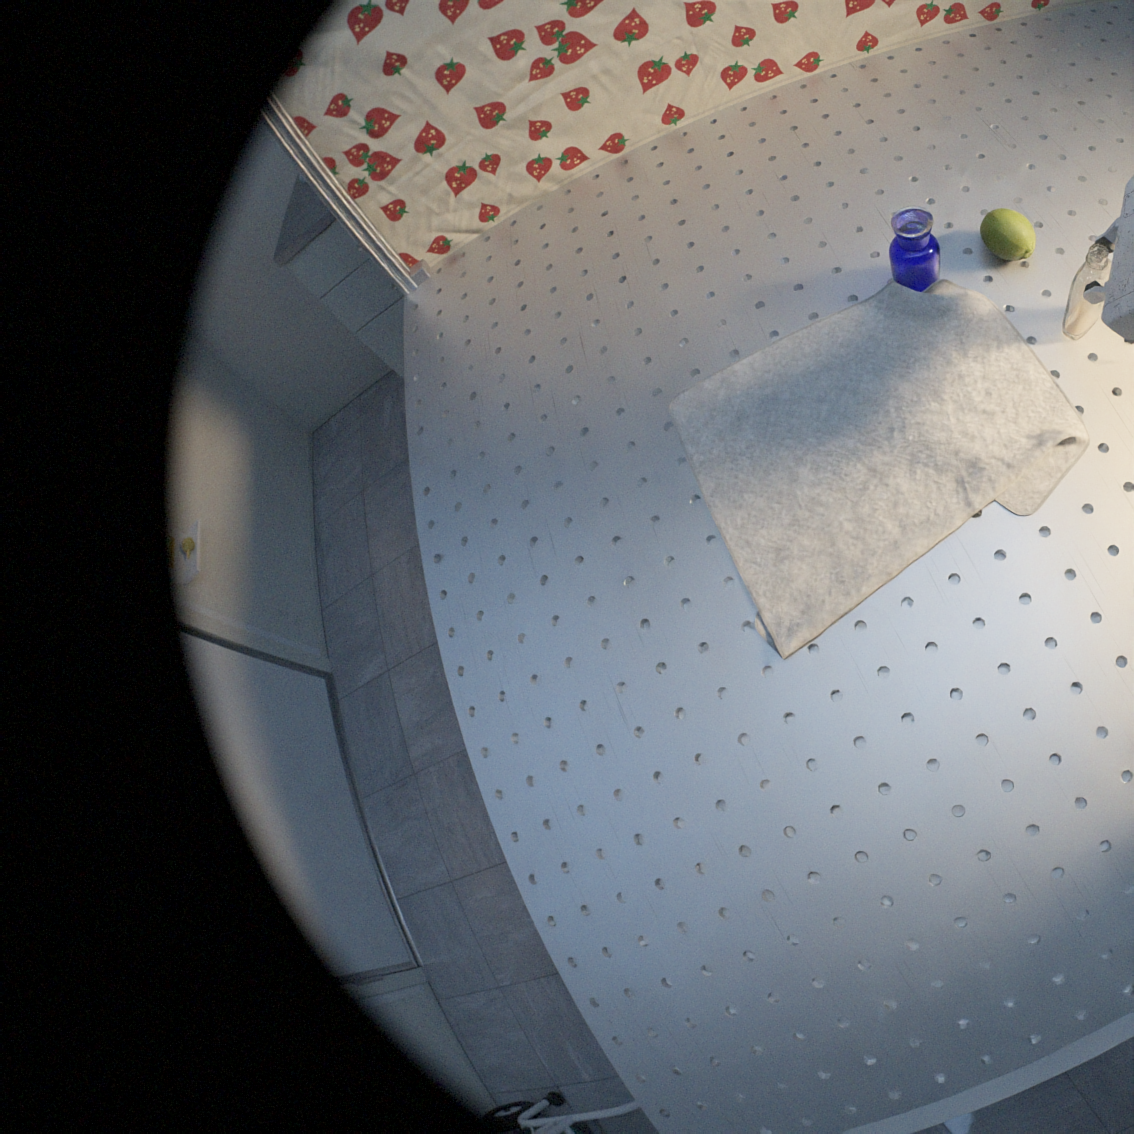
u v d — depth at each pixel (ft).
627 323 2.640
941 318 2.588
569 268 2.767
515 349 2.611
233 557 3.649
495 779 1.965
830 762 2.047
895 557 2.254
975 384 2.514
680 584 2.249
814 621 2.173
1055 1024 1.720
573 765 2.006
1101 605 2.232
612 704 2.091
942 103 3.118
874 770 2.040
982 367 2.540
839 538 2.298
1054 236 2.785
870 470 2.391
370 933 3.317
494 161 2.602
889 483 2.368
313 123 1.715
